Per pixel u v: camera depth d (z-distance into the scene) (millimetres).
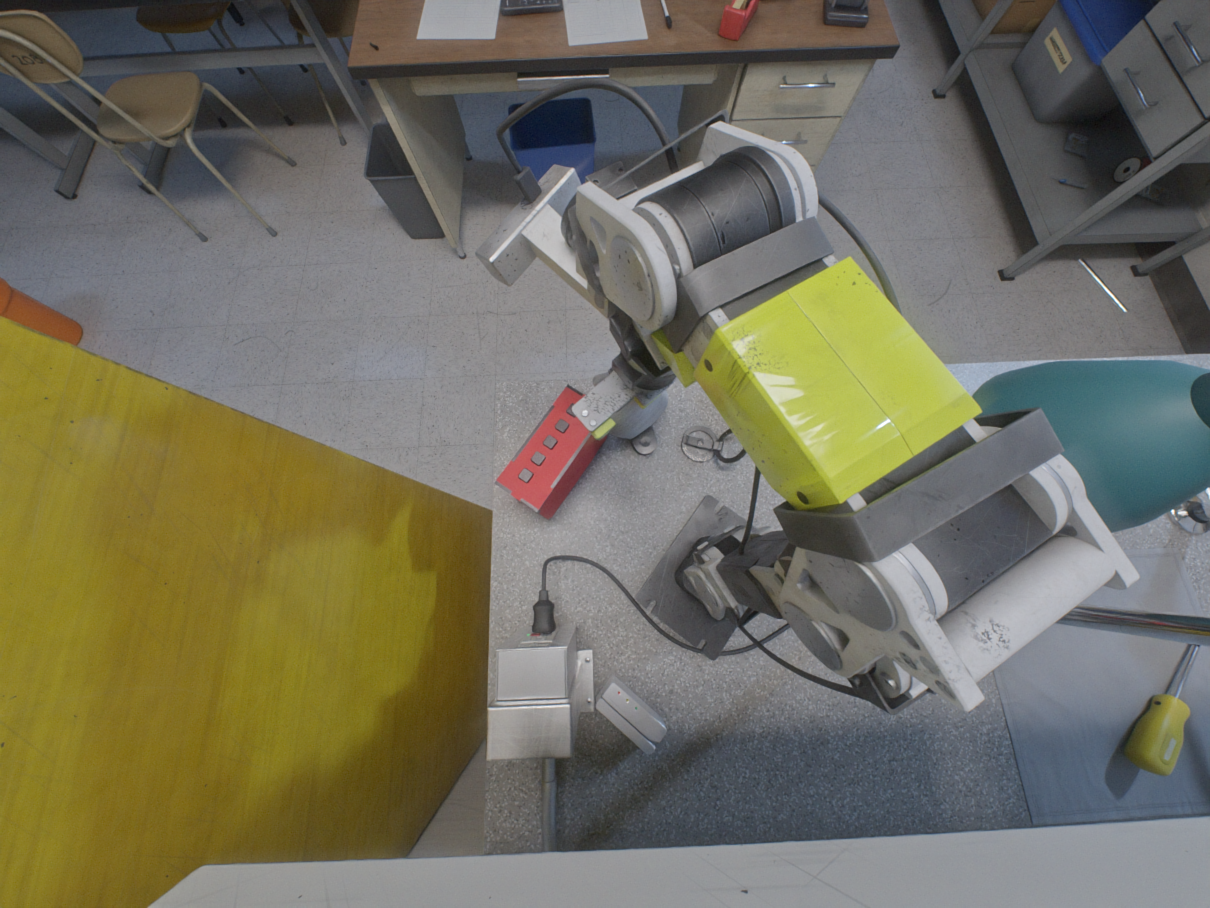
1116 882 98
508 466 444
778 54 1006
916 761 458
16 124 1658
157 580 211
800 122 1192
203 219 1809
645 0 1048
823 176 1838
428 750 515
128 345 1643
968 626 120
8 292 1424
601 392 329
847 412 133
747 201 145
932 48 2056
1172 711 447
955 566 124
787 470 146
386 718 422
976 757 459
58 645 171
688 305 150
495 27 1025
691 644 485
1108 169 1583
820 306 142
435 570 561
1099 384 245
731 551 366
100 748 184
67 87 1533
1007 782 452
